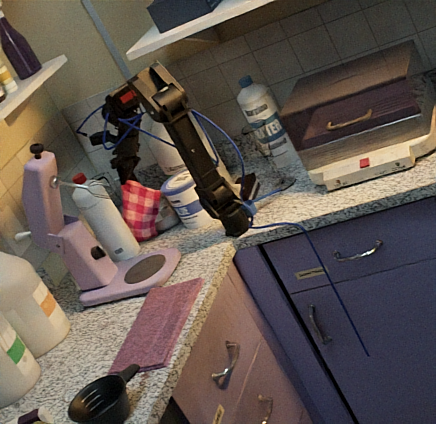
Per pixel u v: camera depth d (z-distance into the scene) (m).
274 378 2.081
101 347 1.865
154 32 2.121
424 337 2.047
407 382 2.141
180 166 2.249
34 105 2.427
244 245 2.020
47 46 2.417
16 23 2.403
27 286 1.922
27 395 1.832
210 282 1.888
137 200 2.268
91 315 2.031
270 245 2.024
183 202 2.139
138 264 2.086
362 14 2.102
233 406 1.868
